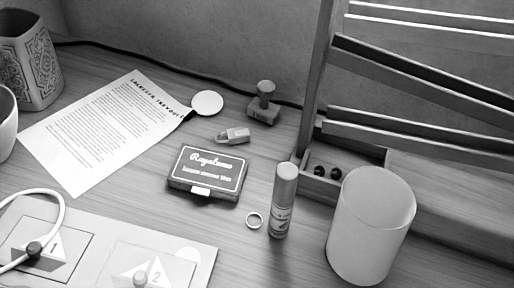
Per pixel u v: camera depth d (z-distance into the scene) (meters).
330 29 0.524
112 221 0.553
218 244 0.551
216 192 0.589
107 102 0.706
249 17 0.808
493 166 0.541
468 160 0.548
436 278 0.540
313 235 0.568
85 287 0.495
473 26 0.483
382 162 0.642
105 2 0.884
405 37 0.485
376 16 0.512
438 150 0.554
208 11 0.826
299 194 0.607
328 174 0.621
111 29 0.920
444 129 0.568
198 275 0.512
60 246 0.525
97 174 0.611
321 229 0.575
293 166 0.507
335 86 0.842
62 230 0.539
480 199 0.608
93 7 0.900
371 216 0.561
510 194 0.617
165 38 0.892
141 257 0.522
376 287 0.527
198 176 0.599
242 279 0.523
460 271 0.548
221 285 0.516
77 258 0.516
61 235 0.535
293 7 0.772
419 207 0.593
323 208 0.597
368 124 0.602
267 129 0.689
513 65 0.723
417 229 0.571
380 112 0.847
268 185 0.617
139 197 0.590
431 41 0.478
